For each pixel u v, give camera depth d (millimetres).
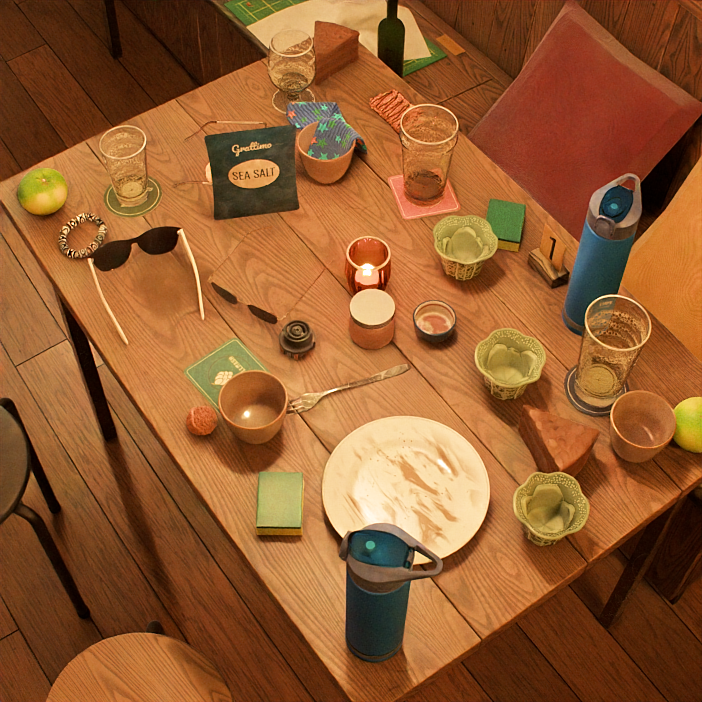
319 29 1884
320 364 1564
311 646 1326
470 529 1397
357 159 1795
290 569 1384
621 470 1472
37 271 2620
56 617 2118
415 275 1658
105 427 2307
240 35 2475
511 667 2078
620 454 1458
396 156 1801
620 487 1457
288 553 1397
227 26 2587
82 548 2207
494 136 2161
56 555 1891
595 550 1403
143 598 2149
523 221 1724
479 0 2352
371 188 1758
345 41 1876
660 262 1940
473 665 2081
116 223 1710
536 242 1700
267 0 2511
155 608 2137
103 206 1731
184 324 1600
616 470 1472
